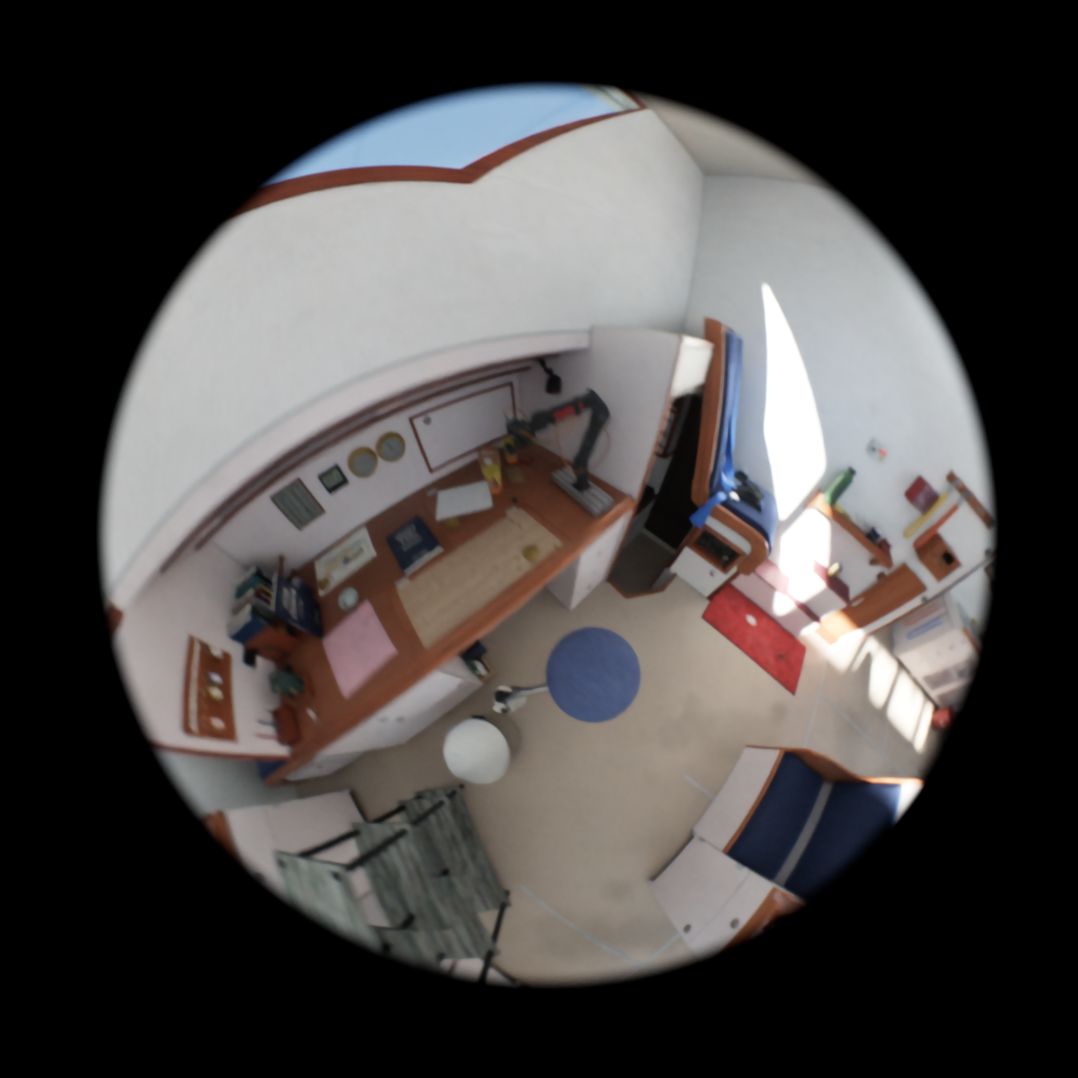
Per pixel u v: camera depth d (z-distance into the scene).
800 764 0.491
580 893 0.431
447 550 0.906
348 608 0.705
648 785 0.849
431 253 0.285
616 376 0.776
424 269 0.305
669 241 0.568
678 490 1.913
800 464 0.985
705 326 0.691
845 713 0.741
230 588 0.465
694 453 1.608
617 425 0.914
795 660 1.147
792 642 1.241
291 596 0.567
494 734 0.783
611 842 0.645
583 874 0.519
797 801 0.368
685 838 0.585
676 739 1.003
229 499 0.328
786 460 1.054
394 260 0.252
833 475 0.825
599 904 0.367
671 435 1.461
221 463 0.219
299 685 0.477
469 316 0.452
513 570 0.843
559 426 1.183
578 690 0.768
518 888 0.459
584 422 1.040
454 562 0.868
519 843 0.661
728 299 0.771
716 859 0.344
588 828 0.716
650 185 0.311
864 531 0.740
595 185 0.281
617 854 0.589
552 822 0.750
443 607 0.749
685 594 1.625
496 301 0.463
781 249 0.364
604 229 0.427
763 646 1.275
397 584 0.802
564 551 0.868
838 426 0.684
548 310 0.571
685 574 1.663
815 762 0.437
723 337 0.674
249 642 0.428
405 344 0.402
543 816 0.774
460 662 1.139
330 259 0.170
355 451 0.813
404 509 1.073
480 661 1.355
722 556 1.357
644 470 0.940
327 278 0.194
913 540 0.440
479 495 1.114
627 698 0.747
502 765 0.699
